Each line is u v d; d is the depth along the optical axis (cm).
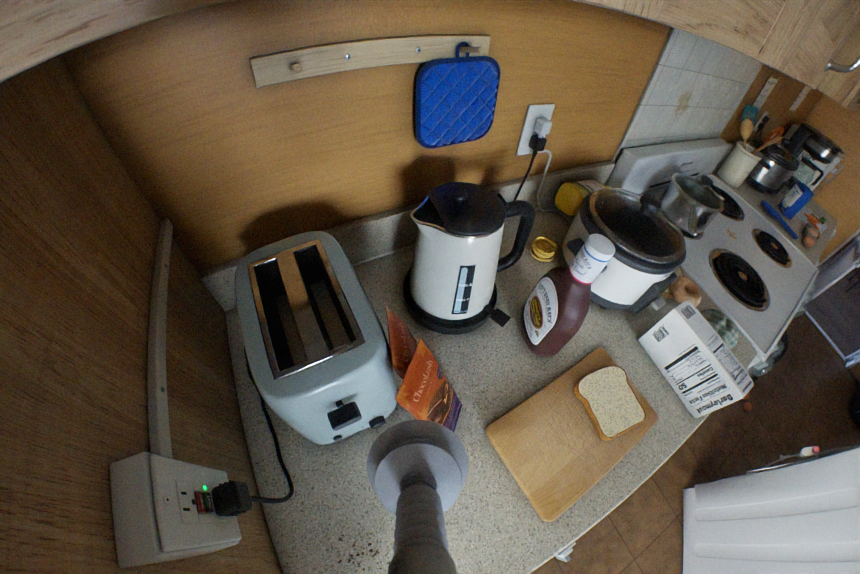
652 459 43.5
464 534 37.7
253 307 34.9
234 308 56.5
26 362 12.6
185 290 41.4
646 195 49.6
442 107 44.6
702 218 72.0
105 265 23.7
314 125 40.5
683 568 94.5
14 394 11.1
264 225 49.3
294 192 47.4
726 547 80.1
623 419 44.8
